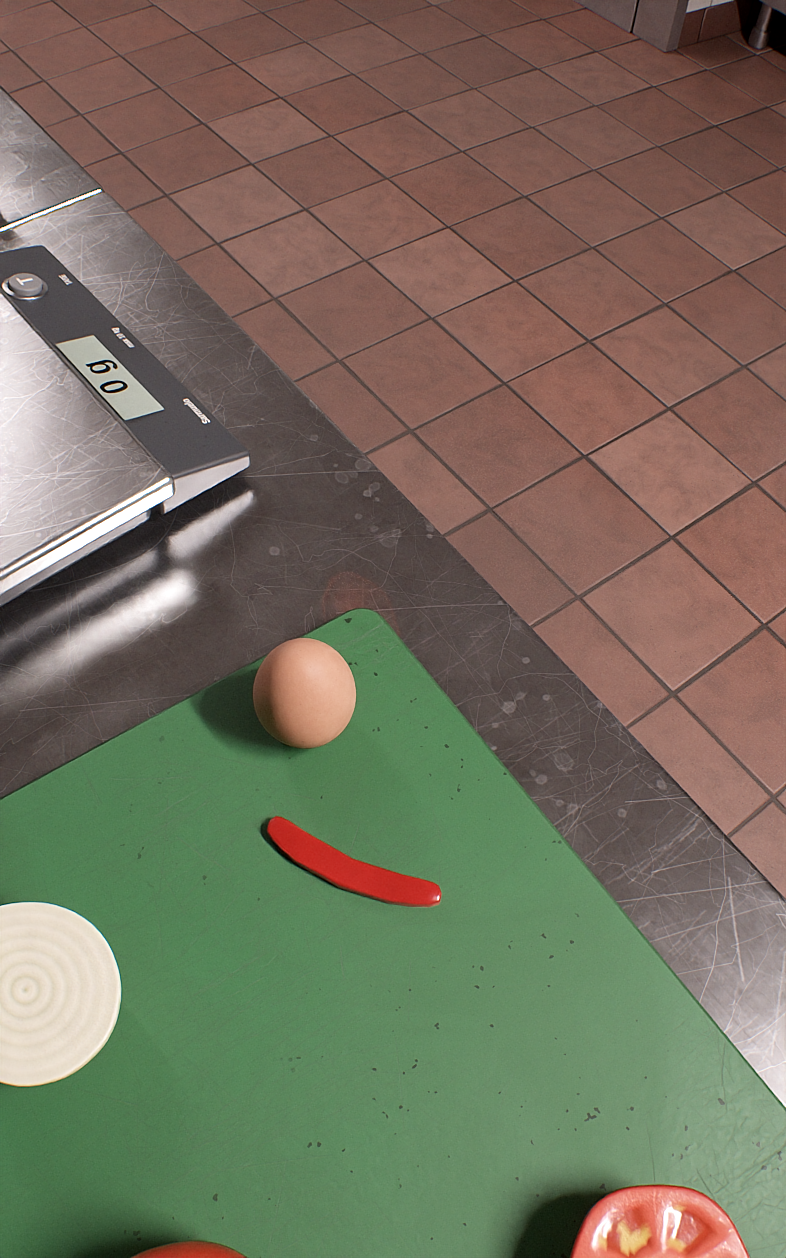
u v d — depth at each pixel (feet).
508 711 1.627
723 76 8.354
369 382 6.023
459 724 1.544
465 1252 1.151
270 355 6.114
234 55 8.086
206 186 7.025
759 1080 1.275
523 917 1.388
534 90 7.981
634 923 1.449
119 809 1.443
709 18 8.495
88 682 1.617
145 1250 1.041
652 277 6.710
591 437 5.879
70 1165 1.180
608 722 1.625
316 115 7.599
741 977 1.410
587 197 7.176
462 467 5.701
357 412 5.888
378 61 8.113
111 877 1.388
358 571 1.758
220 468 1.778
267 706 1.404
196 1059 1.263
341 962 1.343
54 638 1.657
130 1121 1.215
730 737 4.871
